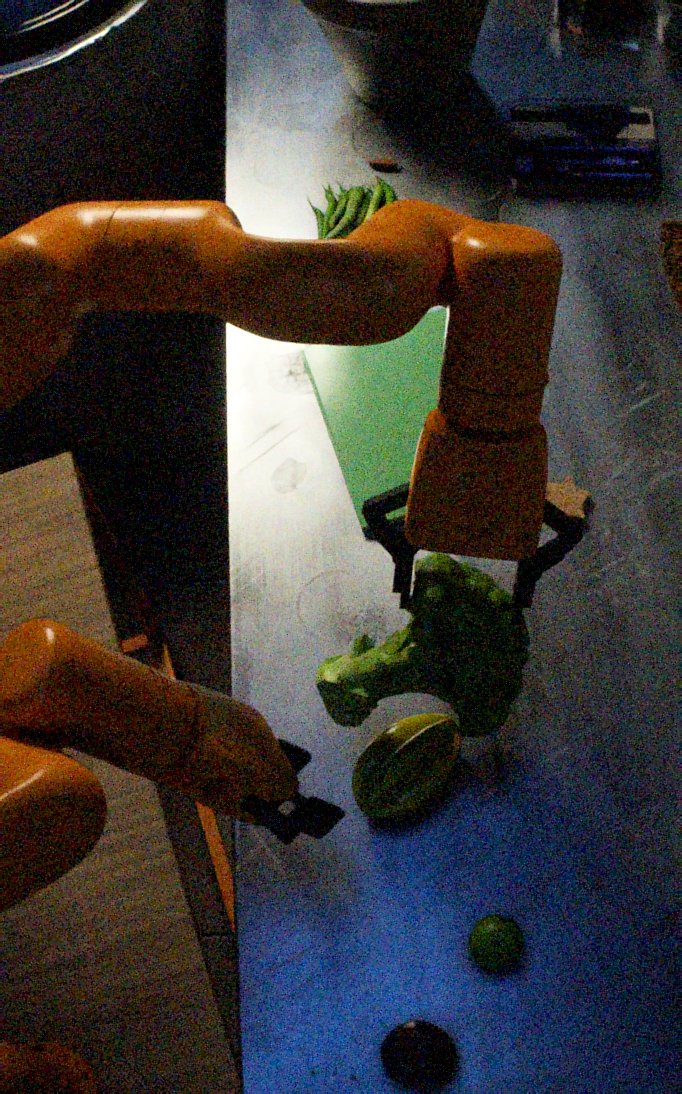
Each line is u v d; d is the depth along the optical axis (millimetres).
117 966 1225
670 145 1454
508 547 946
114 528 2224
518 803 1099
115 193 1658
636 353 1313
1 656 843
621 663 1150
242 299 855
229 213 895
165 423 2125
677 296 1337
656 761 1102
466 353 867
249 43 1621
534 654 1164
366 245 812
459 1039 1005
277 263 830
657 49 1540
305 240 824
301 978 1045
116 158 1616
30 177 1595
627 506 1227
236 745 922
